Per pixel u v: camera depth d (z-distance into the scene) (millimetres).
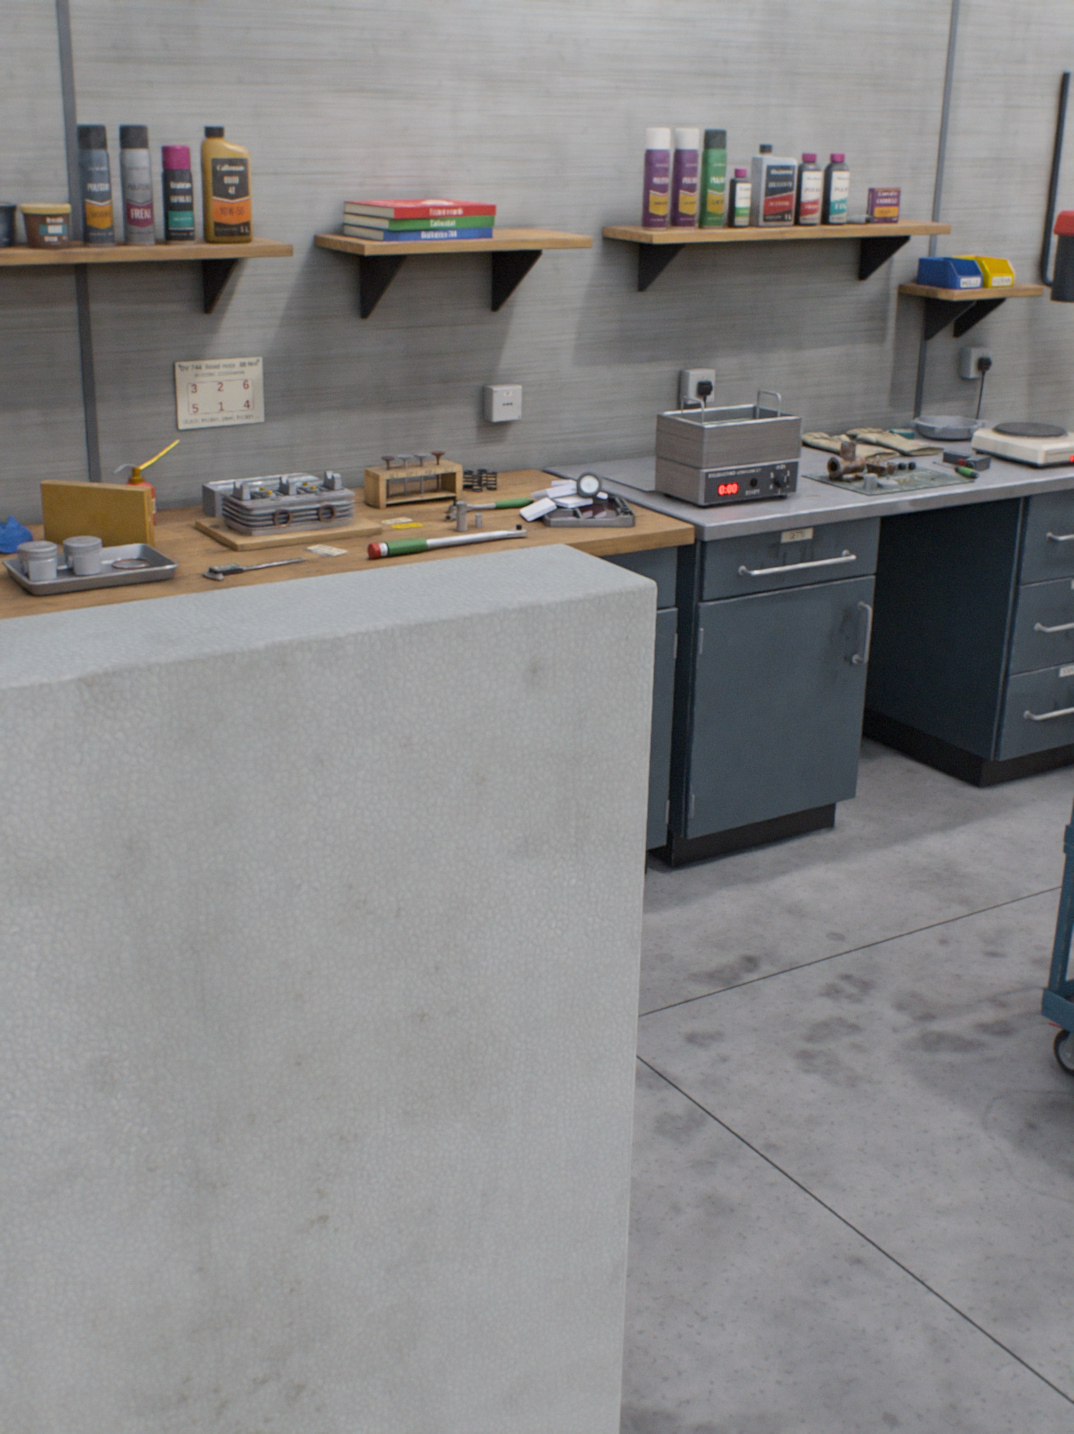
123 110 3681
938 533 4829
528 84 4165
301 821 799
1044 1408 2577
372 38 3924
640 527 3914
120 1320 829
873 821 4642
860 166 4772
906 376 5098
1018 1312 2779
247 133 3838
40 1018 758
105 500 3610
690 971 3832
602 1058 947
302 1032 835
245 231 3727
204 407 3972
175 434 3959
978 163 4997
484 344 4315
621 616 862
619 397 4579
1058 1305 2798
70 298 3741
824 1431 2524
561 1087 937
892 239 4750
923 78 4797
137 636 763
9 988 746
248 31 3771
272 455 4102
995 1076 3447
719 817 4286
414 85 4011
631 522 3908
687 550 4050
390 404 4227
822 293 4836
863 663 4344
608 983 932
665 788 4161
